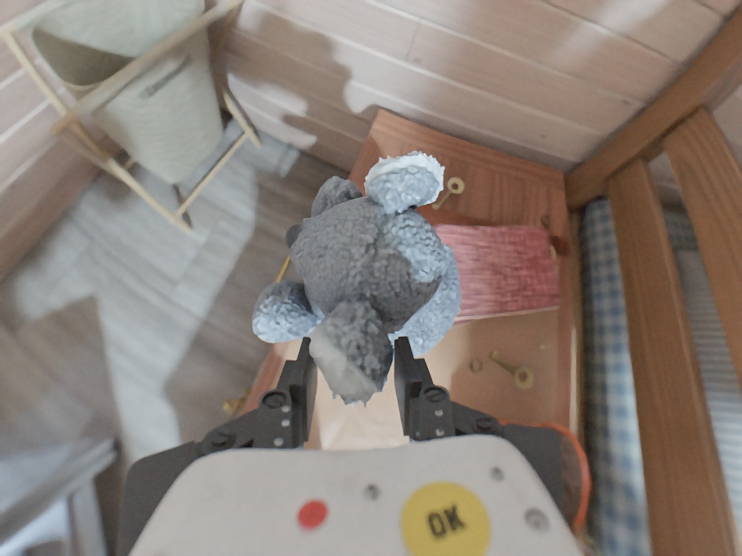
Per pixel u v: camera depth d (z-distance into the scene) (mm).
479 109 628
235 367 407
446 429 51
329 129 831
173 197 681
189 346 404
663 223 356
